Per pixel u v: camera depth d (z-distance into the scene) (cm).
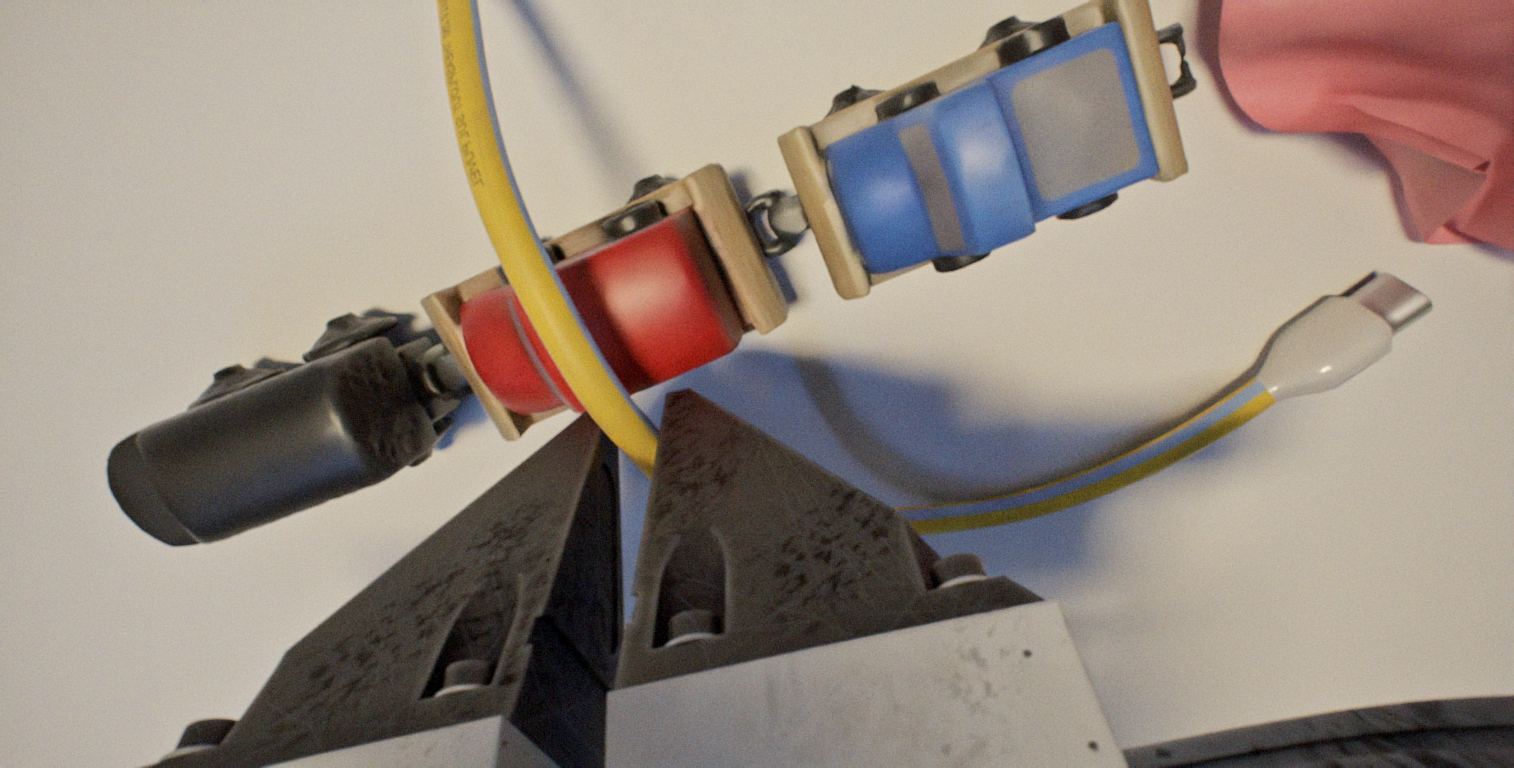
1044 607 7.3
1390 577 19.2
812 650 7.4
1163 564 19.4
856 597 8.1
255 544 20.6
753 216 15.9
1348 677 20.0
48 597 21.3
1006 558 19.6
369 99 17.3
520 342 14.4
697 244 13.8
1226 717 20.5
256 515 15.3
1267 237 17.1
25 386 19.6
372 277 18.4
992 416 18.6
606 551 12.0
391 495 20.0
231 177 18.0
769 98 16.9
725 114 17.0
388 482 19.9
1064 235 17.3
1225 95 16.4
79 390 19.6
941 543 19.6
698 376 18.7
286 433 14.6
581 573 10.5
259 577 20.9
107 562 20.9
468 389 17.1
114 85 17.6
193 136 17.8
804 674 7.3
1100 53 12.5
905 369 18.4
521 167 17.6
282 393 14.7
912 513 18.2
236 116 17.6
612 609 11.7
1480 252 17.0
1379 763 7.4
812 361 18.4
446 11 13.0
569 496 11.2
